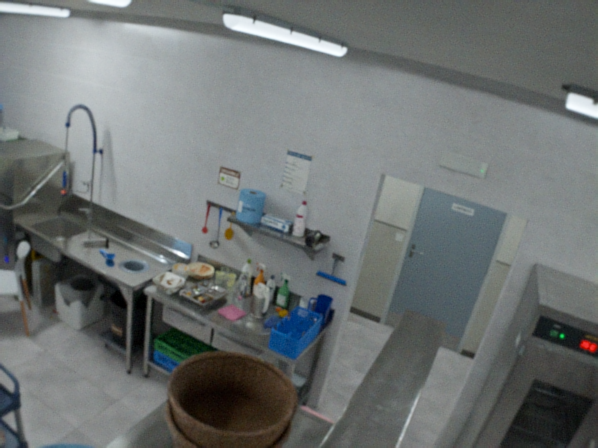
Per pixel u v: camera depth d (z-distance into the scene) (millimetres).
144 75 3988
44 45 4498
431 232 5079
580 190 2726
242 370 902
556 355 2240
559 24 648
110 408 3430
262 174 3695
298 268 3744
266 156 3644
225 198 3896
